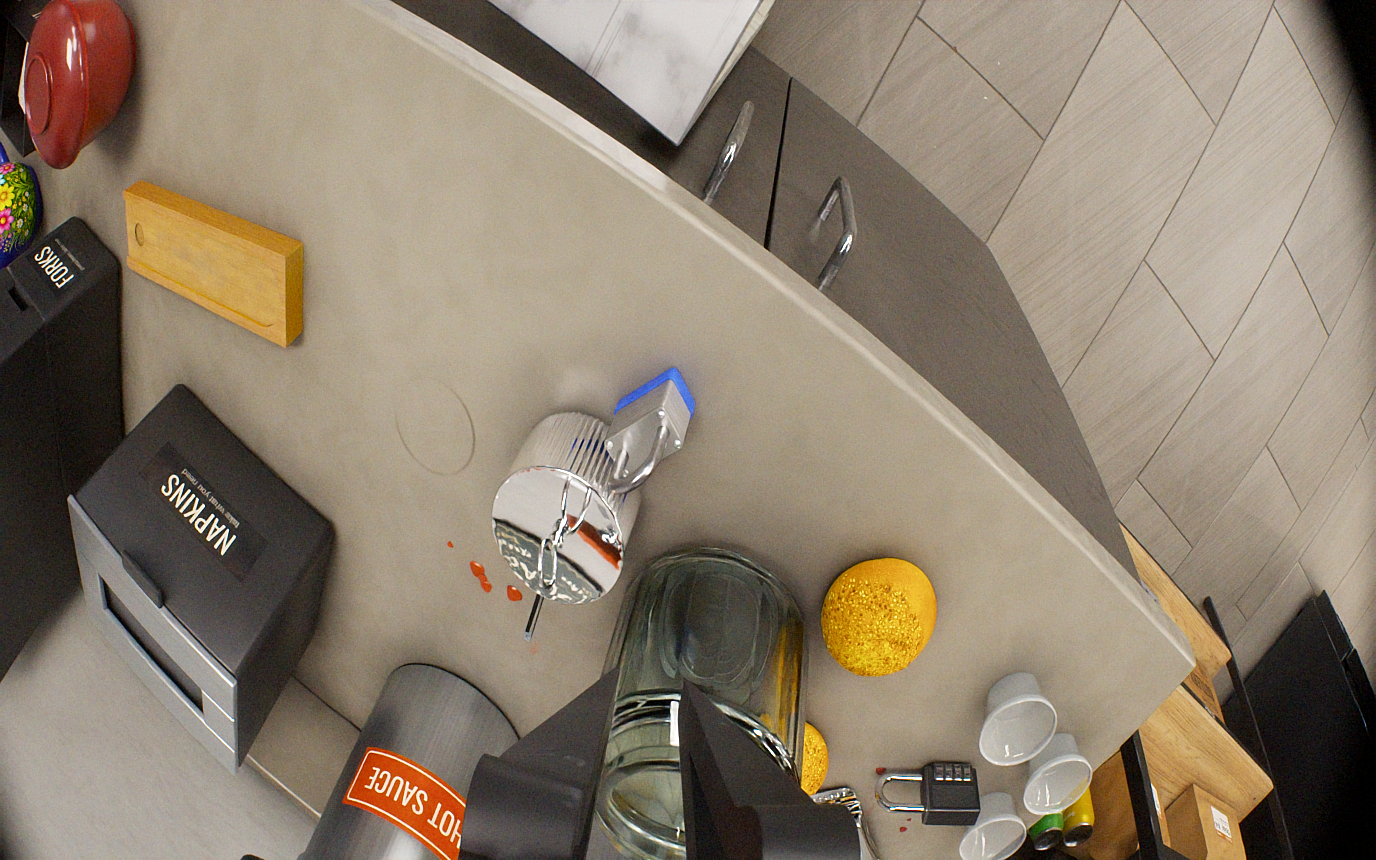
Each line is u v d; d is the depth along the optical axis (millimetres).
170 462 439
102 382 476
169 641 387
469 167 366
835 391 381
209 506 443
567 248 376
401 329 421
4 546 366
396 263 401
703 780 152
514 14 416
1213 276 1071
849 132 985
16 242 409
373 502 492
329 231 400
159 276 421
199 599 399
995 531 397
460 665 551
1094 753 464
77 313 406
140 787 470
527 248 381
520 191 367
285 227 405
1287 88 838
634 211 360
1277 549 1272
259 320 419
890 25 1063
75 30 280
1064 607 410
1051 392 696
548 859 106
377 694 604
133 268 424
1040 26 988
